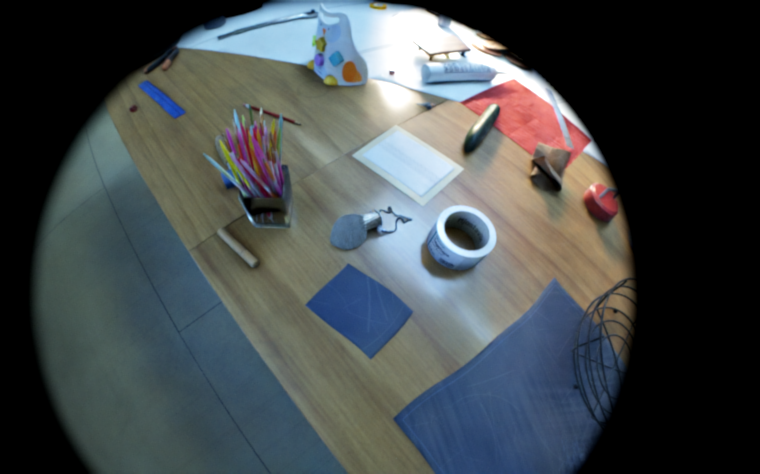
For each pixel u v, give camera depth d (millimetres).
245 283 452
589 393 382
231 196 515
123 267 1353
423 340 418
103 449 1042
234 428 1092
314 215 498
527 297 441
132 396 1130
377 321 428
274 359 409
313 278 455
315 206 505
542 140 578
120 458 1034
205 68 688
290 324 428
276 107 608
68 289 1312
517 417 375
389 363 407
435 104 599
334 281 452
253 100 620
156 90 656
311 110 602
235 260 467
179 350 1204
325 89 632
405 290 447
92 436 1059
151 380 1156
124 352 1198
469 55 716
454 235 483
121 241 1409
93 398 1120
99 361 1182
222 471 1033
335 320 428
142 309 1272
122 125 611
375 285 449
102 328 1238
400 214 494
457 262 434
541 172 519
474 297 442
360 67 594
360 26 772
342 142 563
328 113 598
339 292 445
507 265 462
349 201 509
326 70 619
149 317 1258
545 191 522
